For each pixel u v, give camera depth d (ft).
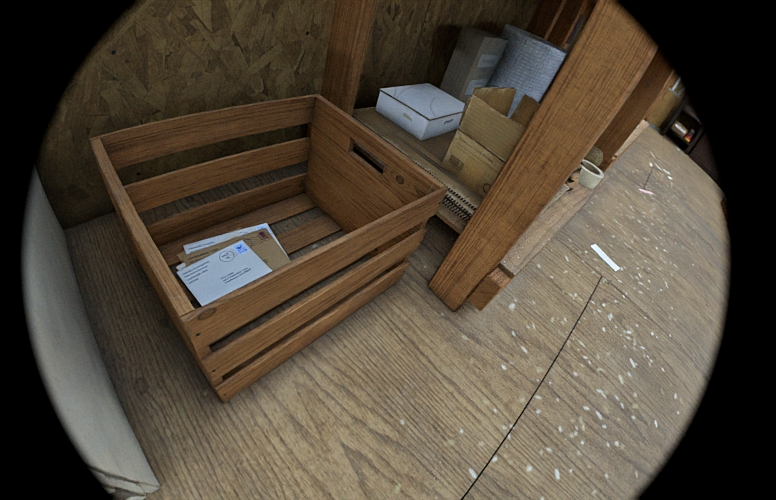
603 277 3.081
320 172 2.384
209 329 0.973
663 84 2.795
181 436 1.357
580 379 2.155
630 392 2.183
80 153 1.643
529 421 1.851
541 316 2.475
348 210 2.340
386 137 2.393
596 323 2.591
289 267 1.082
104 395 1.184
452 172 2.266
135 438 1.274
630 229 4.025
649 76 2.876
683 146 11.644
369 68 2.809
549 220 2.474
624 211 4.368
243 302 1.013
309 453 1.466
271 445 1.445
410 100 2.521
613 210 4.260
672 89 9.972
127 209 1.060
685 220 5.123
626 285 3.102
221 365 1.198
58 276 1.305
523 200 1.563
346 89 2.151
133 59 1.523
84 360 1.154
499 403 1.888
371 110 2.661
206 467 1.305
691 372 2.503
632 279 3.213
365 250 1.451
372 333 1.994
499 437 1.743
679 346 2.700
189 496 1.206
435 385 1.869
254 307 1.085
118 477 0.832
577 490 1.612
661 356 2.535
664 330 2.792
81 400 0.894
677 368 2.488
